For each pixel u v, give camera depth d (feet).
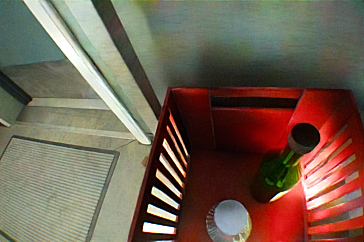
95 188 2.668
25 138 3.563
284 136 1.320
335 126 0.975
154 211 1.608
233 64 1.332
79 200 2.618
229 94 1.050
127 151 2.902
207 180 1.613
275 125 1.224
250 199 1.460
